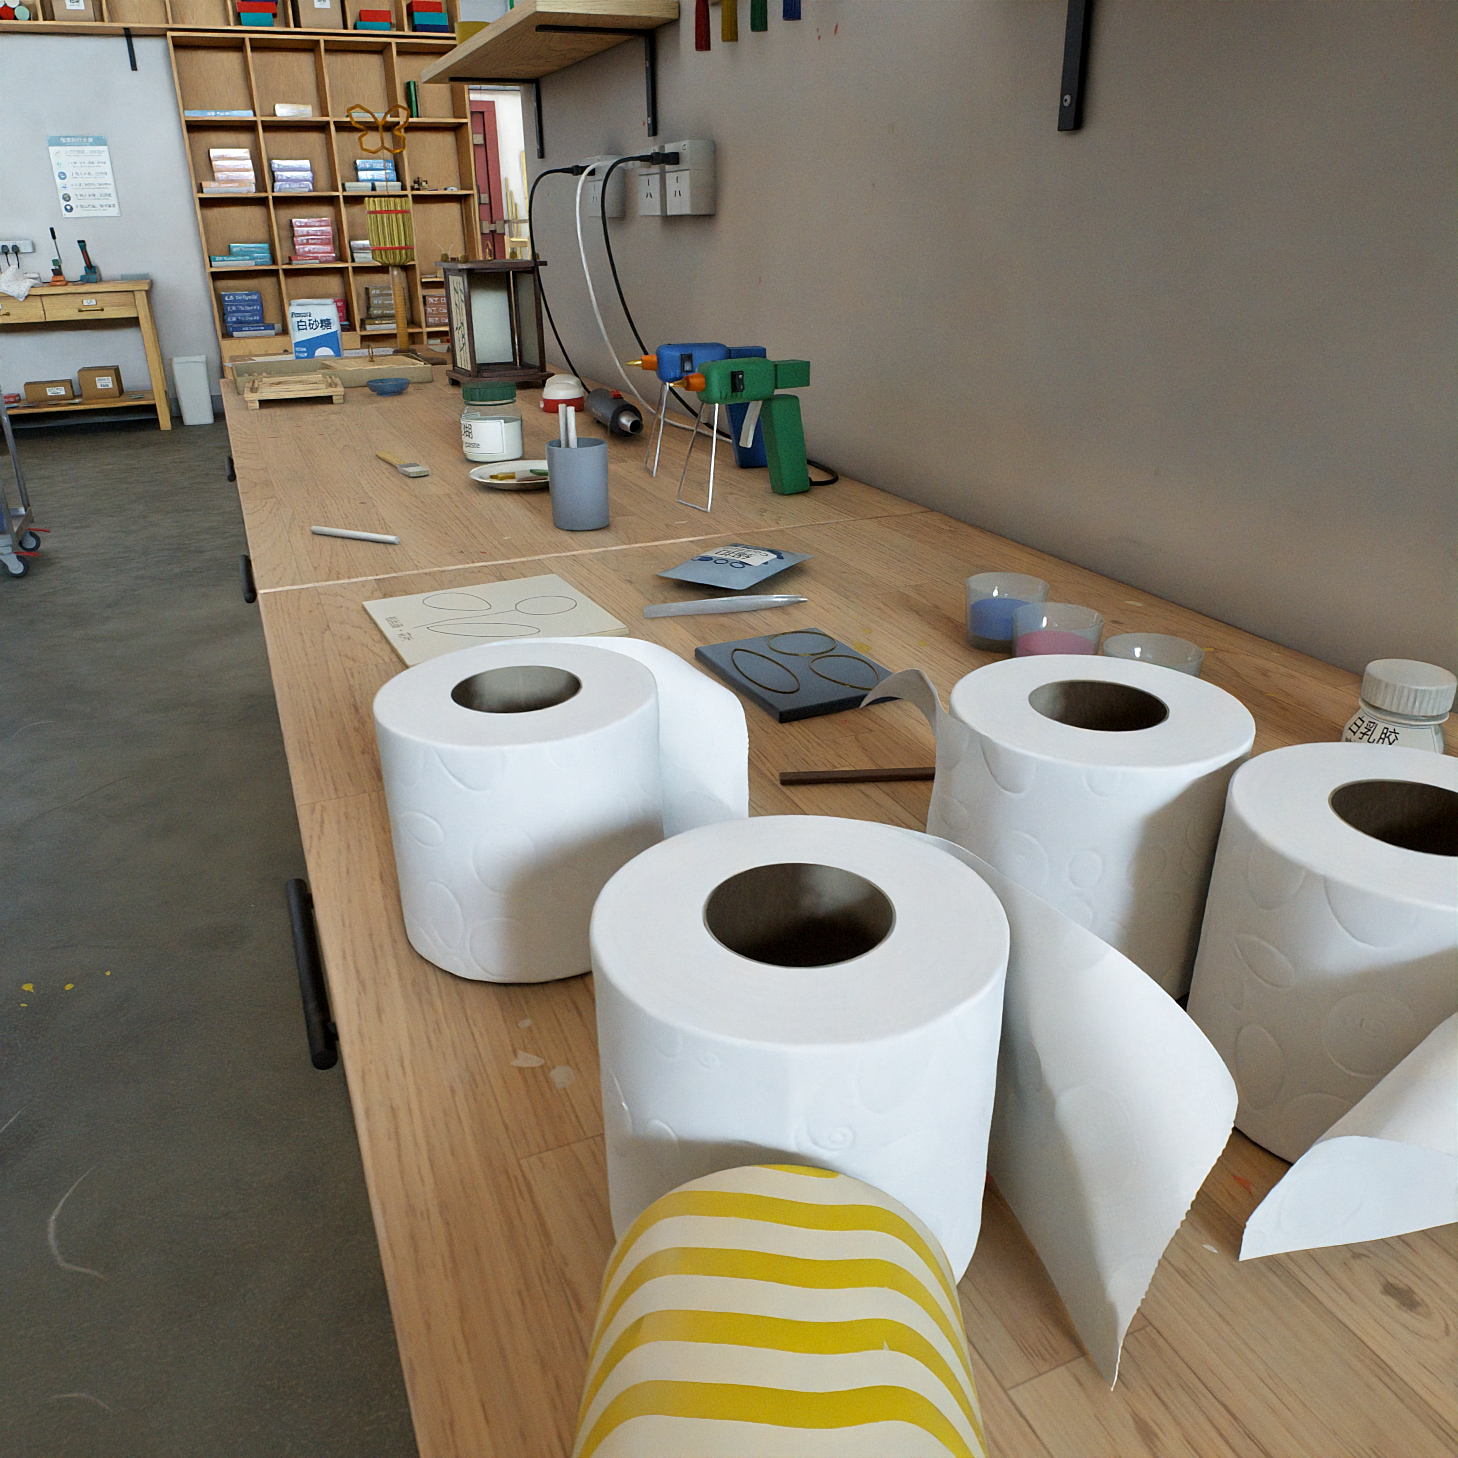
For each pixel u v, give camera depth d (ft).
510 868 1.328
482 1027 1.332
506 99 37.850
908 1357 0.669
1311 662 2.382
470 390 4.331
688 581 2.960
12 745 8.459
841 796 1.854
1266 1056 1.102
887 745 2.030
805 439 4.414
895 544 3.271
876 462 3.957
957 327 3.394
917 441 3.699
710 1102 0.842
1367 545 2.265
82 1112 4.924
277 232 22.743
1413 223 2.060
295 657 2.478
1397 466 2.176
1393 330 2.134
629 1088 0.901
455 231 24.033
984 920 0.945
